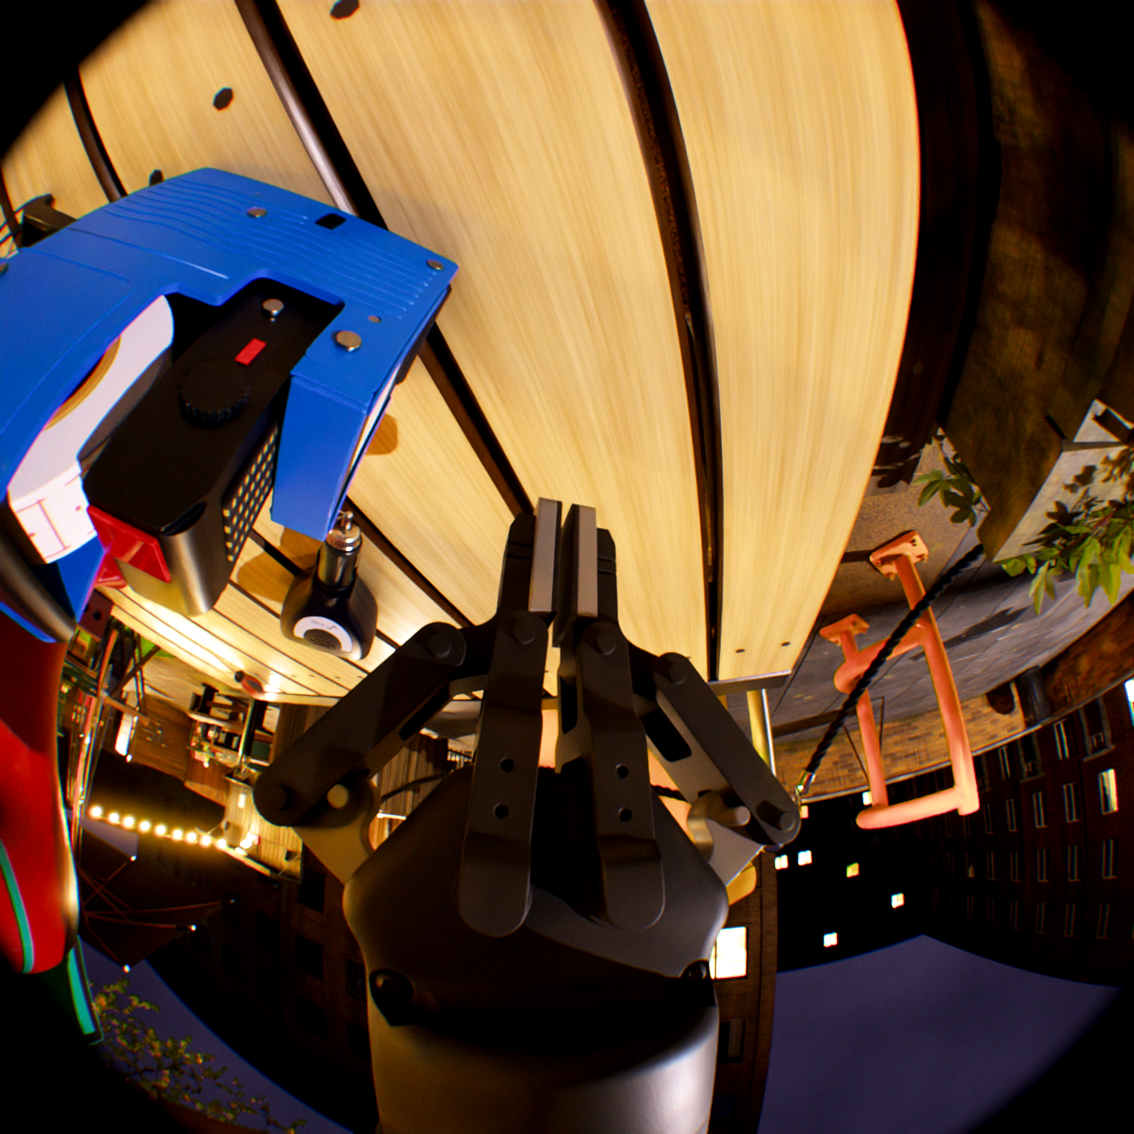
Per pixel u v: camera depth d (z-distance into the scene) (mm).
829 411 145
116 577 240
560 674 114
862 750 4825
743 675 392
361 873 62
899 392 440
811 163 73
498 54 54
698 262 106
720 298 114
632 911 62
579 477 180
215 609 312
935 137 171
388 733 76
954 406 446
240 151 59
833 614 1955
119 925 739
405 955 53
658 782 1517
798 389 139
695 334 145
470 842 65
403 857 65
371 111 62
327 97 54
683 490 185
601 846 71
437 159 78
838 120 60
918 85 130
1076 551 318
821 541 214
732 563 233
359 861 66
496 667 91
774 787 91
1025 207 162
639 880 66
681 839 81
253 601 287
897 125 54
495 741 77
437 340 138
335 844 66
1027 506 307
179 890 1591
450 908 61
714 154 77
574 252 104
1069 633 2762
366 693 79
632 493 188
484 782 72
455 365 138
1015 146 117
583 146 77
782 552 223
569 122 72
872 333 115
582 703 92
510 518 203
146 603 315
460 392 153
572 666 105
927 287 348
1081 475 249
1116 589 321
